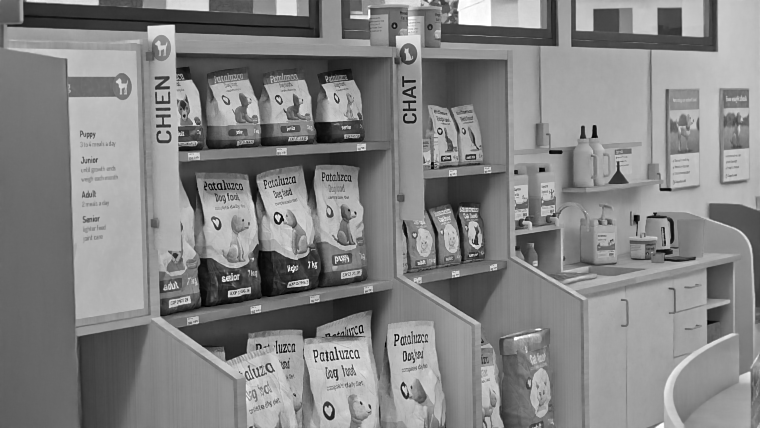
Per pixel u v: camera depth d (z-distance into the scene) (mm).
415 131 6914
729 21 10687
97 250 5544
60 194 974
